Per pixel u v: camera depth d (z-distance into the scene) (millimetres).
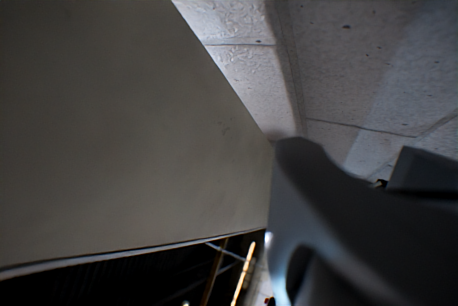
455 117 237
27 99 95
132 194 171
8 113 89
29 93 95
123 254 170
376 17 155
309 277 62
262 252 9458
